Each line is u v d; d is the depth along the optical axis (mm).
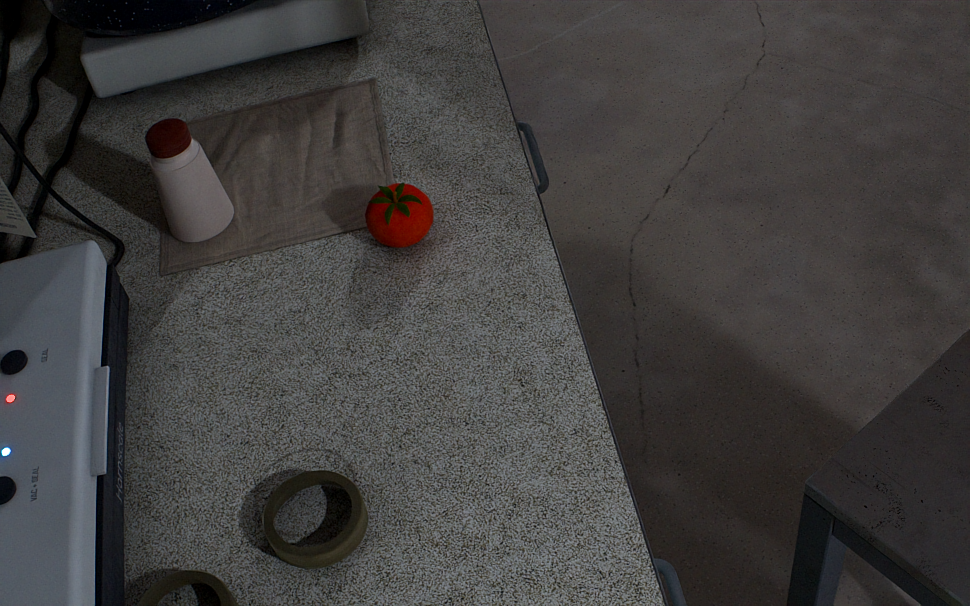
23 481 755
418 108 1110
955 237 2152
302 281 977
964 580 812
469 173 1046
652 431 1920
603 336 2050
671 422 1929
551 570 795
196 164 964
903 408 907
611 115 2420
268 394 904
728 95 2441
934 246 2140
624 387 1978
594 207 2250
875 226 2179
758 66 2499
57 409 791
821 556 924
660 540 1794
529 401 884
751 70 2491
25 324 845
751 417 1925
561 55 2561
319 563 800
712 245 2170
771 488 1840
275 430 882
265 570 807
